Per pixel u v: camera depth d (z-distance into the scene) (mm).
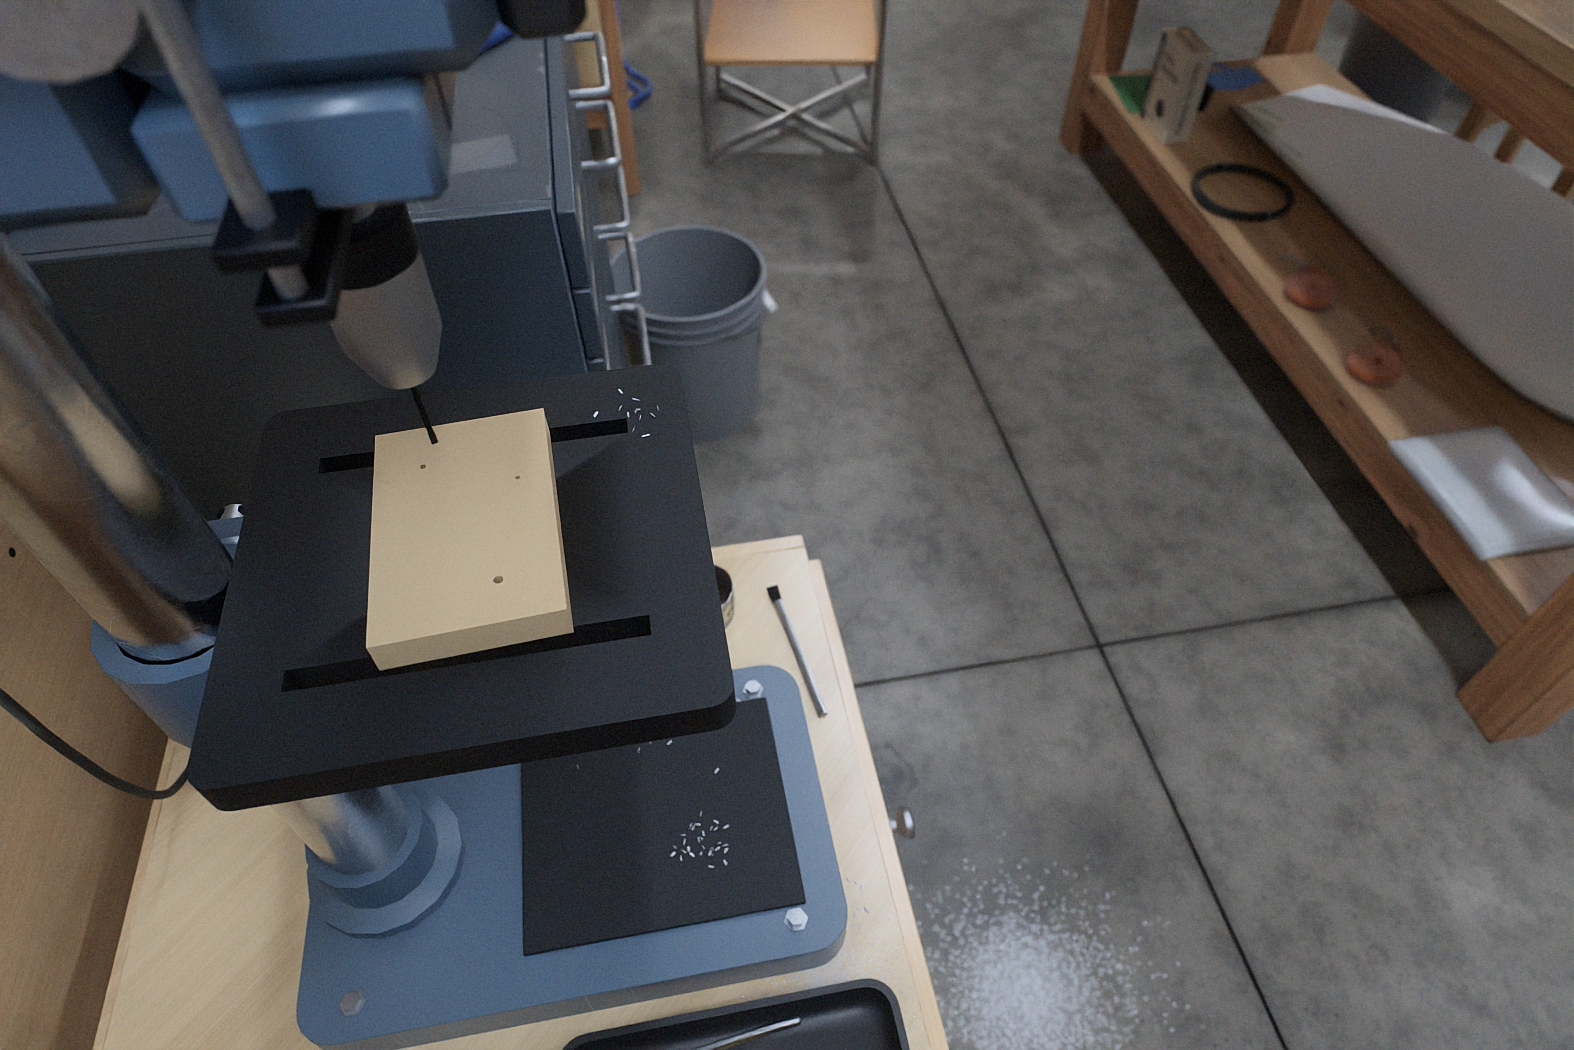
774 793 800
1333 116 2219
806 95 2889
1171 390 2054
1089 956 1332
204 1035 729
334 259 311
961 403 2035
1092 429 1982
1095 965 1324
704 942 729
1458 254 1782
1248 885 1391
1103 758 1519
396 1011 701
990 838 1439
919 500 1864
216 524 554
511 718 444
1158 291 2270
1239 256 1983
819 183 2582
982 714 1570
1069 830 1445
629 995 723
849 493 1878
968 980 1314
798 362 2124
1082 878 1400
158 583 457
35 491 398
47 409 383
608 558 503
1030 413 2014
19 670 796
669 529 515
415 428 566
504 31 919
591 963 721
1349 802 1469
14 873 757
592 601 486
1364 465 1711
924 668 1626
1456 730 1543
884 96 2880
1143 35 3119
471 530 491
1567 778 1490
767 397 2053
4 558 798
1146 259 2351
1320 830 1441
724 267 1938
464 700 451
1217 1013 1284
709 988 745
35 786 795
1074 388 2061
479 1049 721
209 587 482
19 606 807
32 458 388
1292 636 1659
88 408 398
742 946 727
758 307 1816
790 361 2126
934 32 3148
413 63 279
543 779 810
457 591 467
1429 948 1334
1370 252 1987
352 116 281
